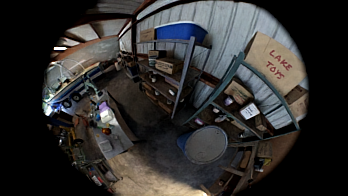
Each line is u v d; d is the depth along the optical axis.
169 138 1.266
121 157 0.532
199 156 0.392
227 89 0.623
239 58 0.209
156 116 1.662
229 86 0.586
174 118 1.685
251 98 0.409
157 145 1.083
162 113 1.751
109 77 2.694
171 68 0.725
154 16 0.566
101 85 2.143
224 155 0.762
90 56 1.677
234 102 0.580
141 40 0.705
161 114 1.725
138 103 1.859
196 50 0.932
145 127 1.384
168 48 1.243
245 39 0.262
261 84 0.441
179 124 1.573
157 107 1.865
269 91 0.326
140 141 0.819
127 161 0.503
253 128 0.308
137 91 2.194
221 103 0.551
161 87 1.203
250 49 0.149
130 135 0.979
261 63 0.138
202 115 0.885
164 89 1.175
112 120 0.649
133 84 2.433
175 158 0.849
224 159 0.647
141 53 2.012
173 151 1.004
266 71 0.130
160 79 1.373
